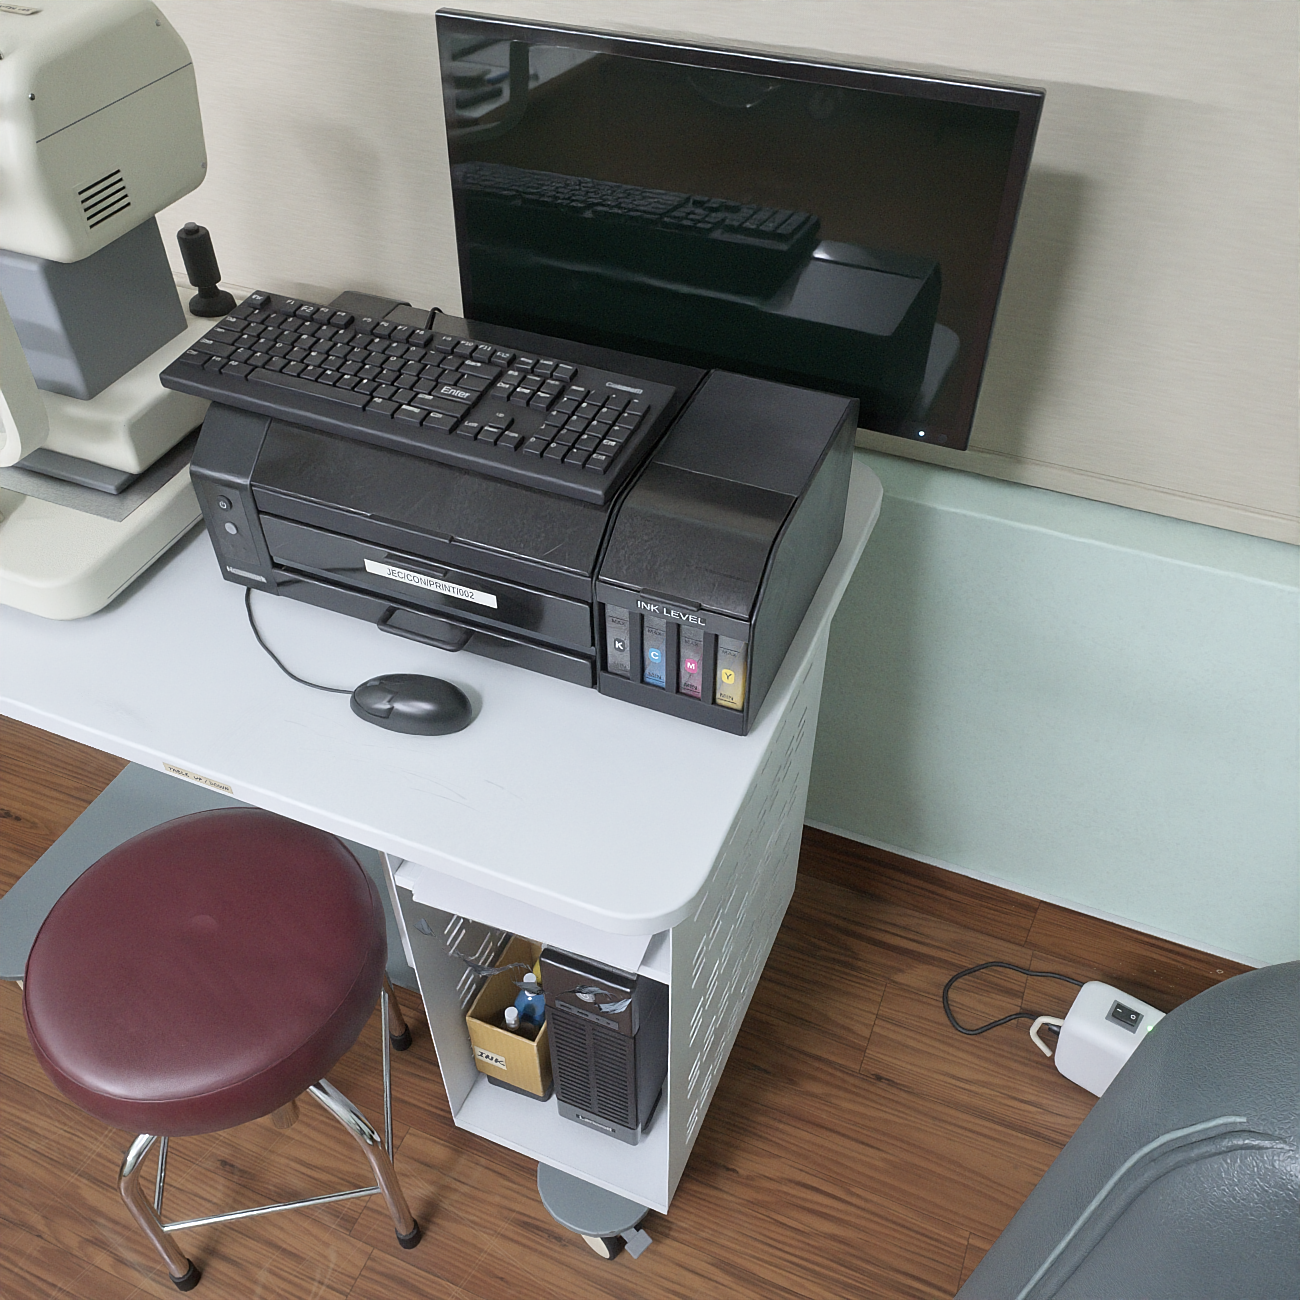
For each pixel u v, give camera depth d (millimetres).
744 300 1147
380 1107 1663
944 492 1415
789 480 1005
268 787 1002
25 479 1204
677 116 1063
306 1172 1600
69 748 2132
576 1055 1319
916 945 1840
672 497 986
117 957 1231
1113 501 1377
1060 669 1484
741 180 1076
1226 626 1354
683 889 928
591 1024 1257
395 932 1736
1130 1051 1563
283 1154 1617
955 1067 1700
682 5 1212
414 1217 1558
